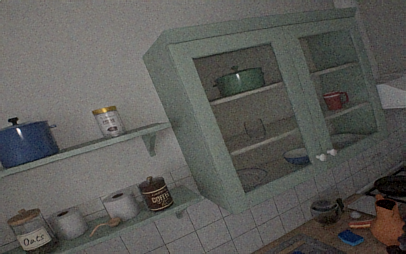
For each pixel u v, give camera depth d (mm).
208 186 1028
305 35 1026
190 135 963
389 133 1734
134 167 1071
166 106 1071
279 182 975
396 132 1770
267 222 1324
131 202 930
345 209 1440
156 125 917
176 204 942
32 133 762
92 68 1009
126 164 1059
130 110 1065
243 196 912
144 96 1087
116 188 1043
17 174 907
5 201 889
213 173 919
